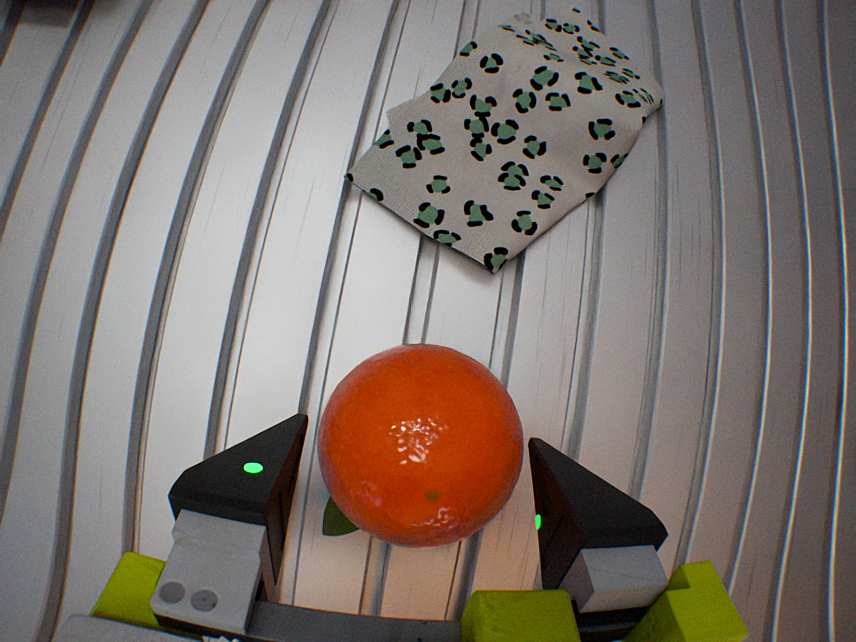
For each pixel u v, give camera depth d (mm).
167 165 227
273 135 236
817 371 253
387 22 253
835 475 248
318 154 237
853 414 253
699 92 271
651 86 250
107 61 232
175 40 238
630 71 253
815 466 244
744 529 234
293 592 206
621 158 230
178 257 234
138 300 217
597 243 251
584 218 247
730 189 262
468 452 145
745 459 239
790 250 263
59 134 223
